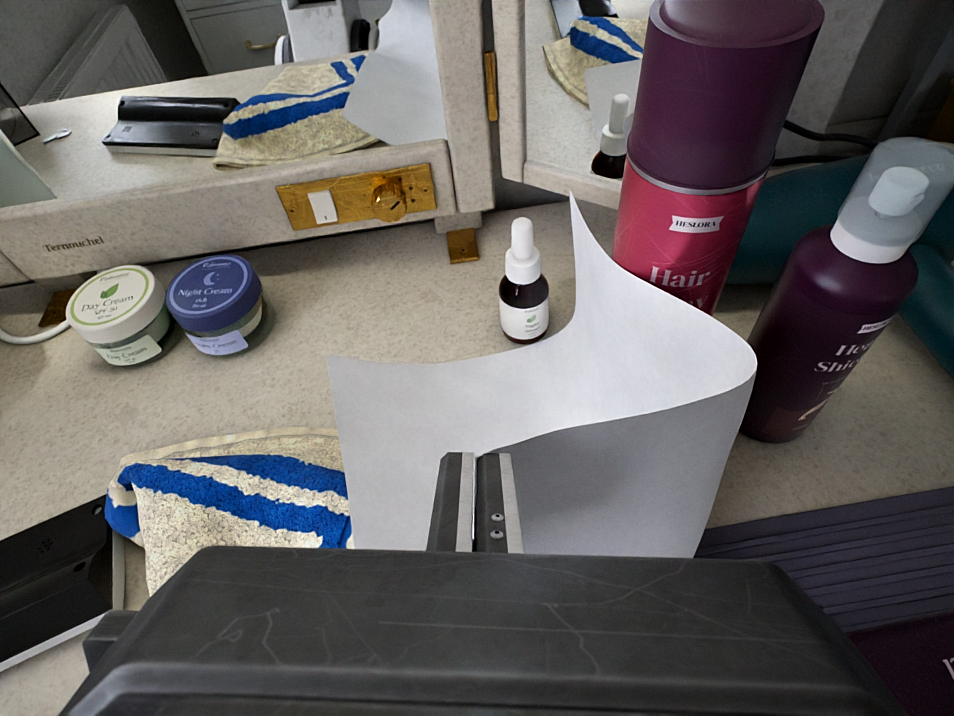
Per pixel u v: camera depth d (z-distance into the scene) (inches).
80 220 15.52
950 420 12.72
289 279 17.92
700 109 6.90
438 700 2.61
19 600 11.06
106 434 14.93
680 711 2.58
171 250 16.68
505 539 4.31
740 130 7.01
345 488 11.81
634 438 6.57
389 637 2.85
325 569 3.31
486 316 16.07
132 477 11.88
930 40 54.29
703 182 7.64
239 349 15.84
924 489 11.84
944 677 6.94
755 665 2.71
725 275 9.46
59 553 12.26
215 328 15.02
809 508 11.84
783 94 6.79
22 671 11.48
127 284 15.77
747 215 8.40
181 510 11.35
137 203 15.29
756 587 3.20
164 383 15.80
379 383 13.49
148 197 15.19
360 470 11.47
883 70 57.98
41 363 16.81
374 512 11.06
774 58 6.32
